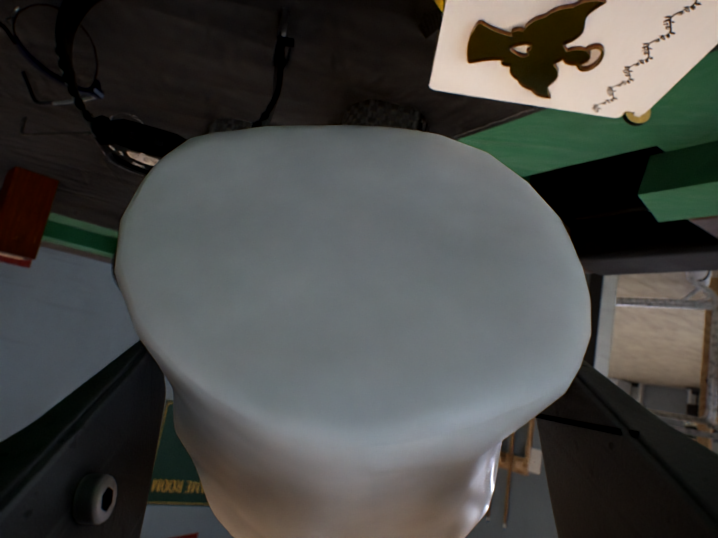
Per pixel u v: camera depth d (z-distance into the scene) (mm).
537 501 2638
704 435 2534
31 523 59
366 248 83
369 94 370
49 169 718
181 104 443
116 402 78
